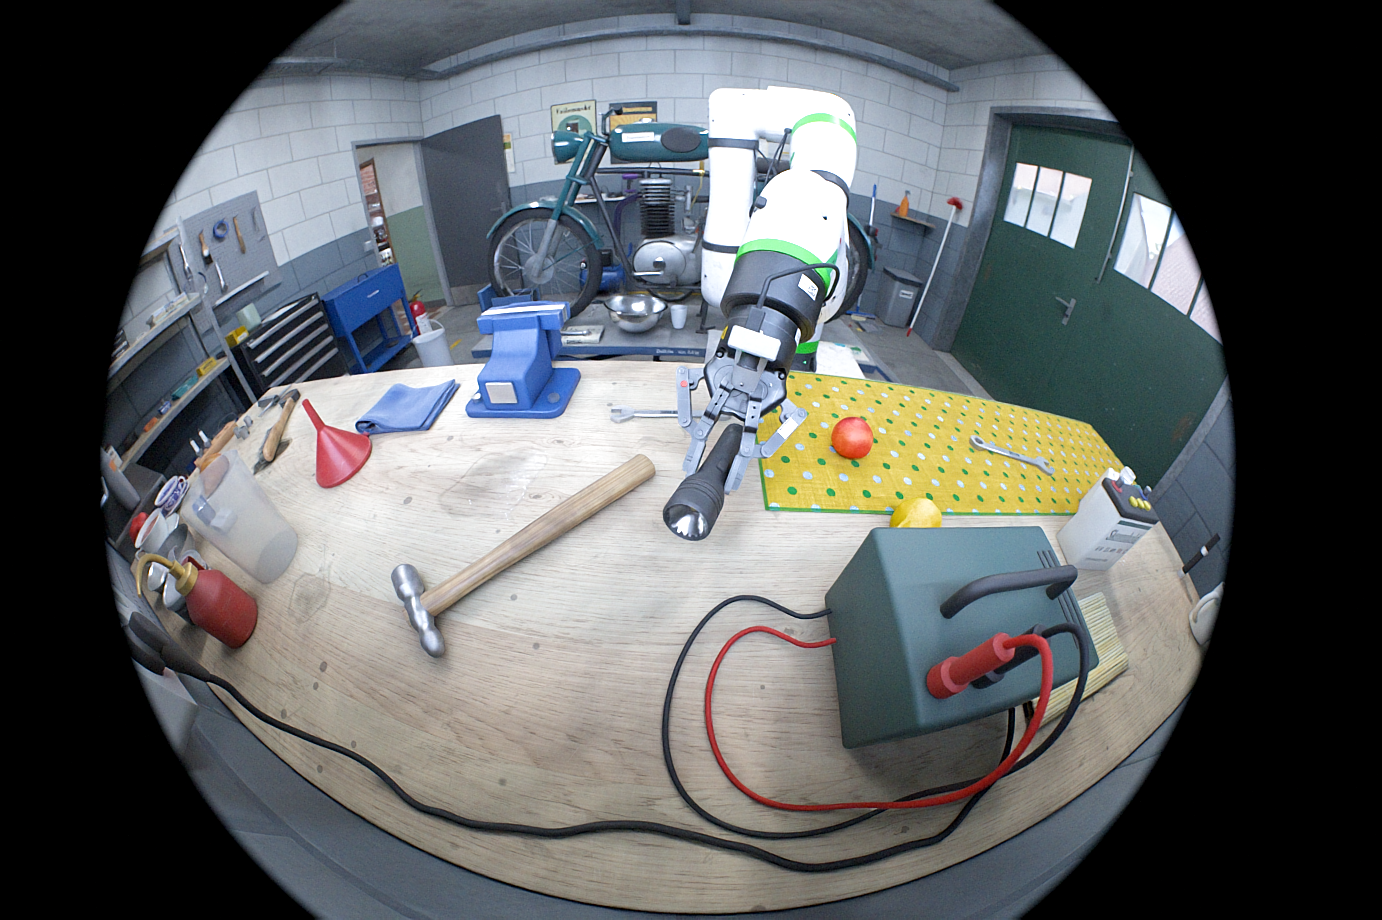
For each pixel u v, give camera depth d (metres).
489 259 1.588
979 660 0.116
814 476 0.426
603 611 0.309
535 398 0.512
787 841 0.168
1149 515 0.202
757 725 0.237
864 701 0.197
